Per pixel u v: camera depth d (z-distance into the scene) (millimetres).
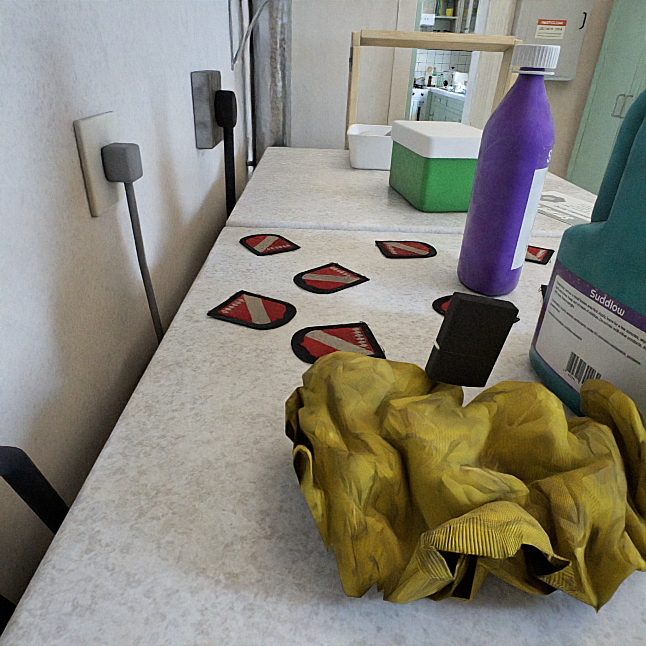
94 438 467
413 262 598
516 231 480
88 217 442
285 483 281
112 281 500
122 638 204
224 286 515
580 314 330
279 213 760
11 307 331
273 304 477
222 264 568
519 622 216
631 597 229
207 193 940
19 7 331
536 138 438
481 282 512
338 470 234
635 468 257
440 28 6358
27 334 351
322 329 438
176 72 709
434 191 779
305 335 426
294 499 271
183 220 770
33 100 351
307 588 226
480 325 278
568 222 776
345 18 1432
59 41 384
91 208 442
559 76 2641
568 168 2802
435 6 5985
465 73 6033
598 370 317
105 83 470
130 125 537
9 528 336
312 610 217
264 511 263
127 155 445
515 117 443
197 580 227
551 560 201
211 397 348
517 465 259
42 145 364
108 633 205
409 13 1425
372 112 1559
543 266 604
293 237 662
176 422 323
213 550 241
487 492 228
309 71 1499
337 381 263
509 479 237
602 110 2498
